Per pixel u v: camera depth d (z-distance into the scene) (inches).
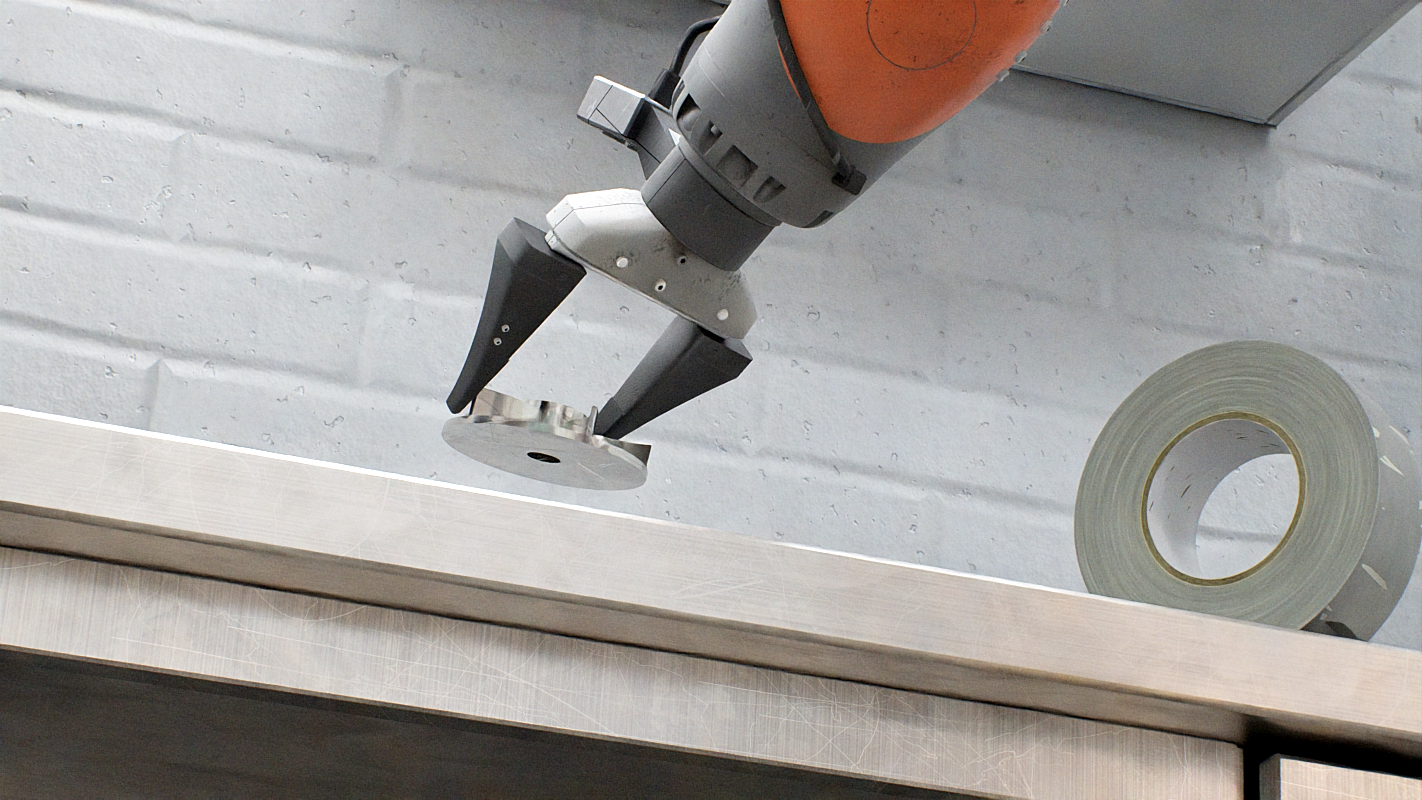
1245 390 54.90
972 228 85.52
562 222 56.91
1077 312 85.70
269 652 47.11
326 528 46.41
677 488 79.84
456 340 79.22
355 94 80.69
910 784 49.91
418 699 47.63
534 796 57.87
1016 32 54.88
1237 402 54.91
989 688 50.19
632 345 80.83
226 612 47.10
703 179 57.00
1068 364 85.02
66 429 45.61
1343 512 52.93
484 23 82.68
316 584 47.27
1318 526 53.12
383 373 78.24
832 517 81.02
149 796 59.44
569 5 83.73
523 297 57.09
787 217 56.71
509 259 56.64
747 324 59.66
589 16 83.82
